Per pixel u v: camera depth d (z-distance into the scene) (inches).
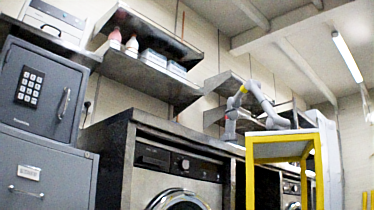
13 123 32.25
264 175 75.79
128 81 70.91
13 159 27.84
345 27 105.26
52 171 31.48
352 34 108.76
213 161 56.19
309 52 126.35
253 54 131.89
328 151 131.55
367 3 77.83
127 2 80.56
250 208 39.85
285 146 49.37
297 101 165.12
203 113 94.07
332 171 128.34
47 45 43.64
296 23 95.19
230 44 119.22
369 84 149.27
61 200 31.30
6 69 32.65
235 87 97.50
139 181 42.19
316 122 125.26
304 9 96.45
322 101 176.32
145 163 43.72
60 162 32.63
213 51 108.33
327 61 131.87
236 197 79.88
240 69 120.61
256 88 60.36
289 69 142.32
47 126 36.21
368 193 135.63
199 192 51.21
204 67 101.30
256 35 110.21
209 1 100.37
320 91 163.17
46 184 30.38
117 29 67.41
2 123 30.93
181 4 100.67
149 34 71.48
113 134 43.18
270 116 51.60
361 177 142.66
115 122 43.81
